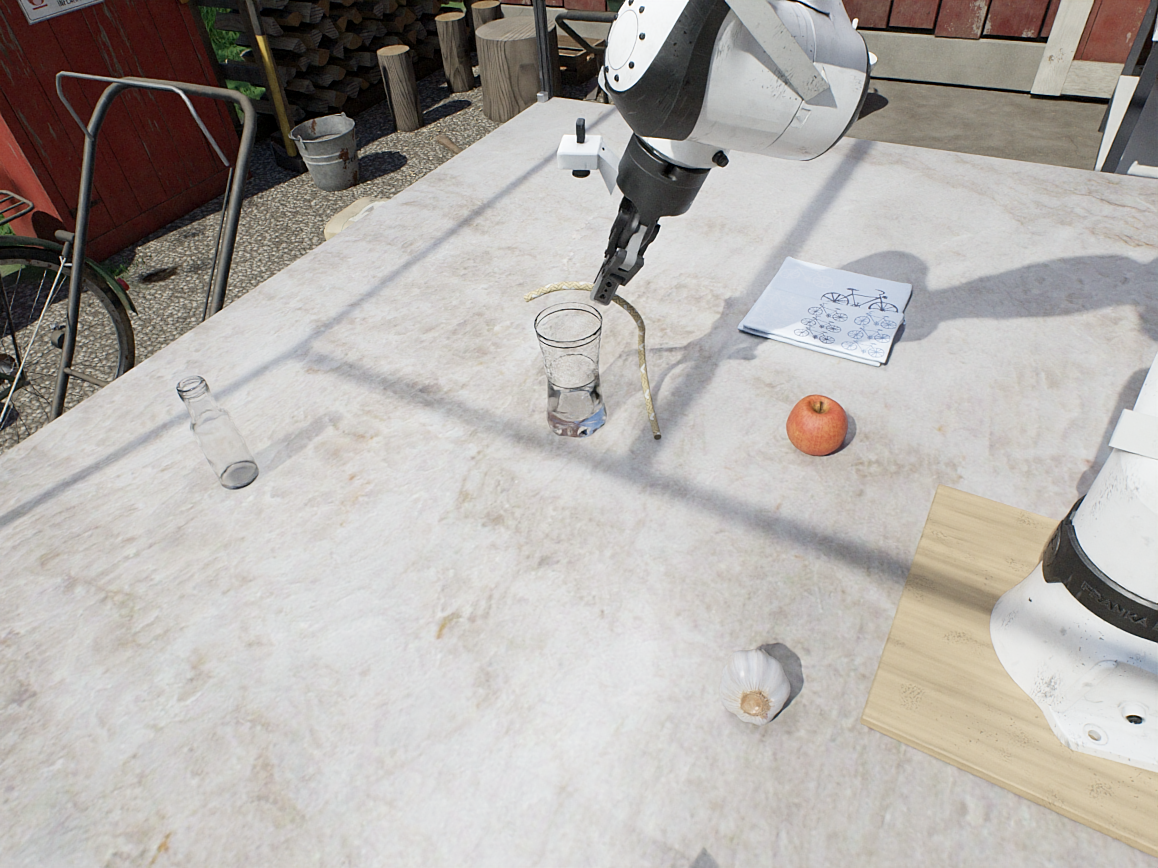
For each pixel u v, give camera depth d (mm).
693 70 447
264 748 632
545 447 870
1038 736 578
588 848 557
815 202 1245
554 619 702
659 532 767
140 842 584
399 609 723
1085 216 1149
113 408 985
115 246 3076
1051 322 967
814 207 1233
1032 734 580
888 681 620
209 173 3345
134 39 2906
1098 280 1026
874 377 915
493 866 553
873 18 3681
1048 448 810
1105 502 506
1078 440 815
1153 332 937
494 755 613
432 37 4388
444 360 1006
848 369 930
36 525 841
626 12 469
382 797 595
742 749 601
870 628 670
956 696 606
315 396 971
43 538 826
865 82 497
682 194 647
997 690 607
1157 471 467
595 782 591
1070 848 533
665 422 885
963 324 978
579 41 2983
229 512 833
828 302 1010
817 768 586
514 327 1049
